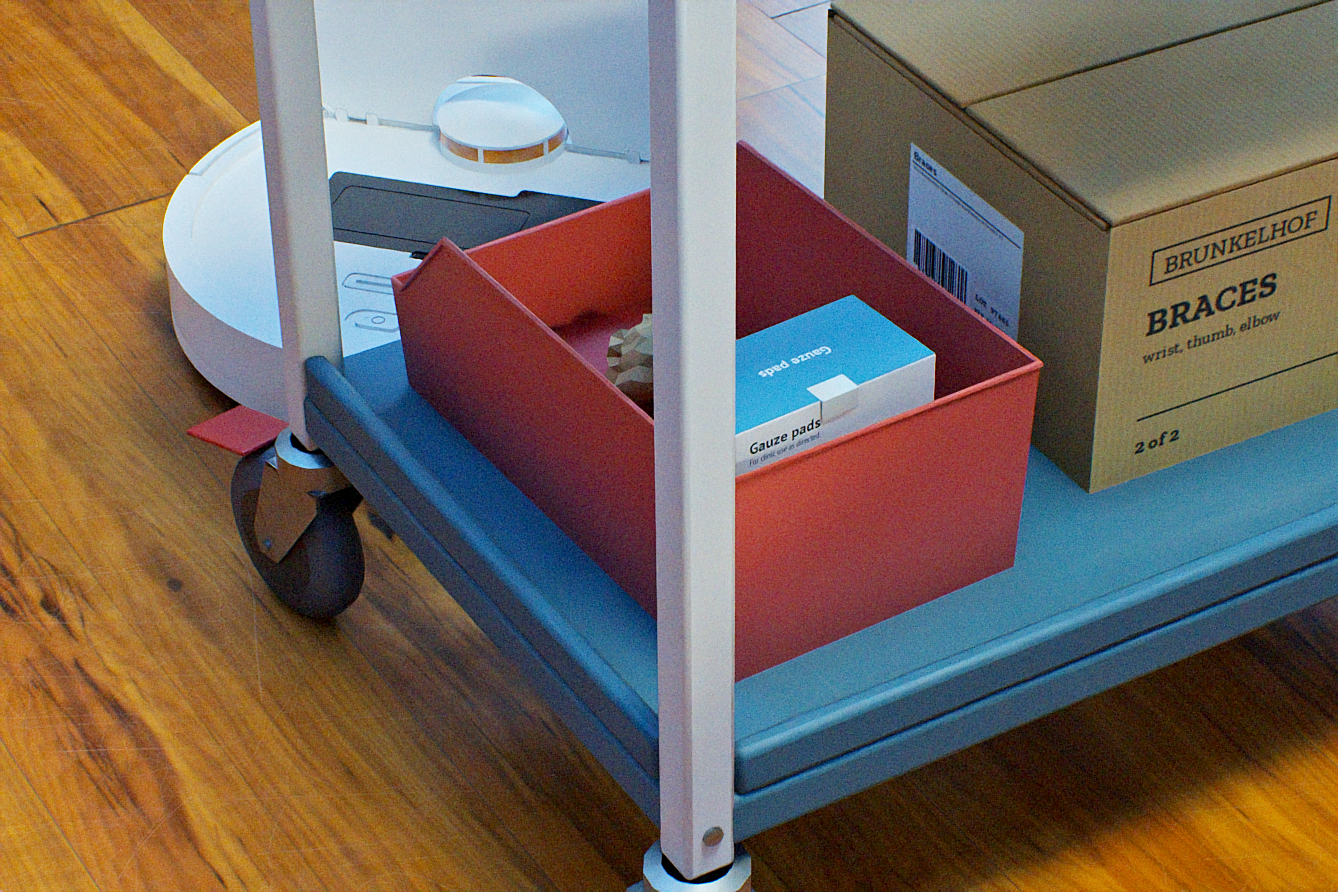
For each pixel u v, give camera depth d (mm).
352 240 1937
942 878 1570
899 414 1402
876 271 1525
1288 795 1617
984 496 1463
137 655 1721
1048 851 1585
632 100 1976
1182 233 1486
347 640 1729
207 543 1802
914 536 1451
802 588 1427
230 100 2220
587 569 1506
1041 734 1658
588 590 1492
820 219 1554
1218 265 1510
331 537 1683
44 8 2336
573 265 1657
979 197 1560
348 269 1910
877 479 1416
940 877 1571
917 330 1509
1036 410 1571
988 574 1496
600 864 1582
